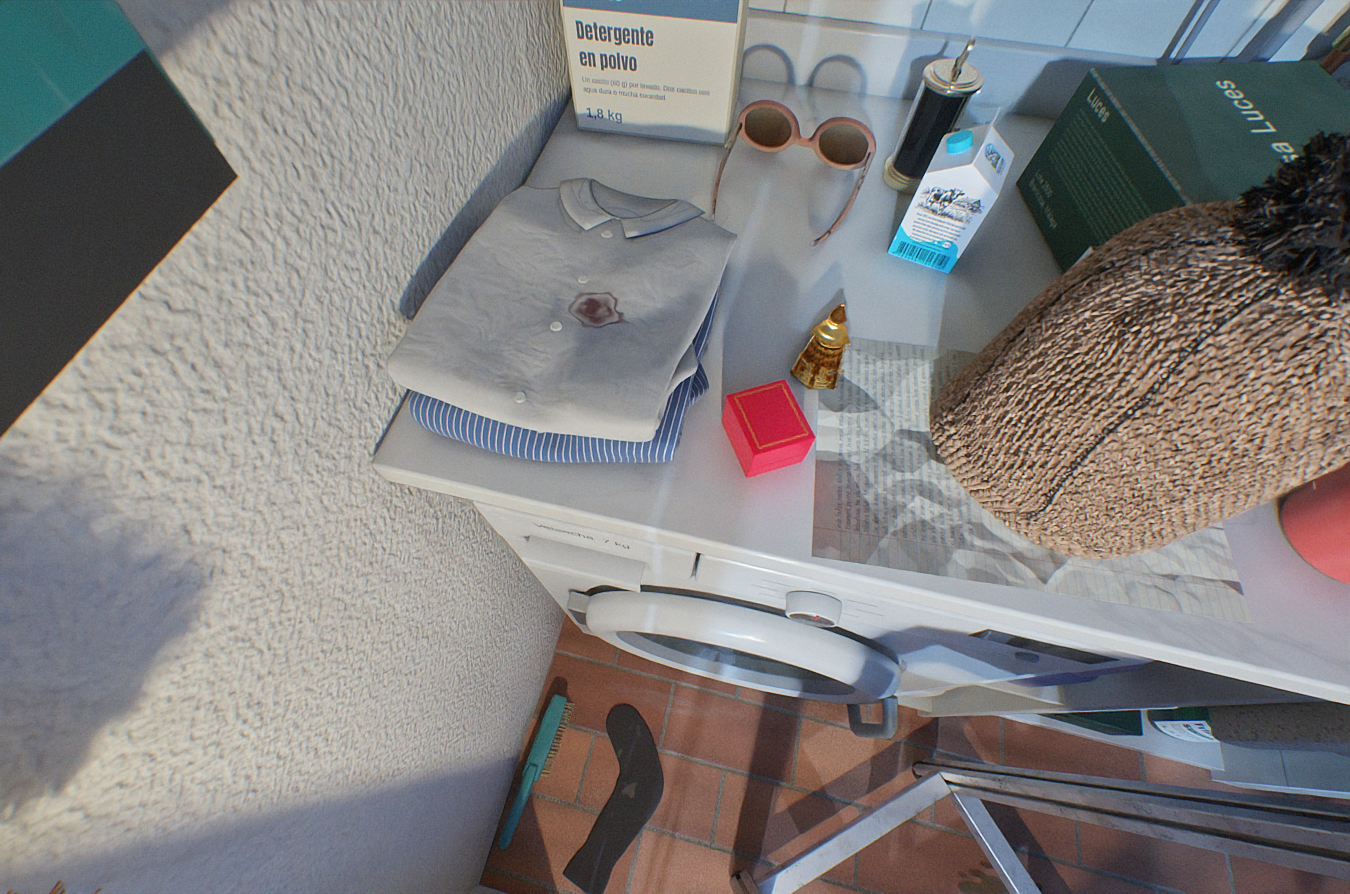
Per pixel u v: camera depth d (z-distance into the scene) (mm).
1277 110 434
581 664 1206
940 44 576
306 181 315
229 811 366
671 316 409
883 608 474
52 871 262
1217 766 1083
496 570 754
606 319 409
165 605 288
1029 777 781
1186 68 461
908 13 576
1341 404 237
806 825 1071
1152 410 265
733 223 537
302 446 357
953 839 1060
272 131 288
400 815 627
